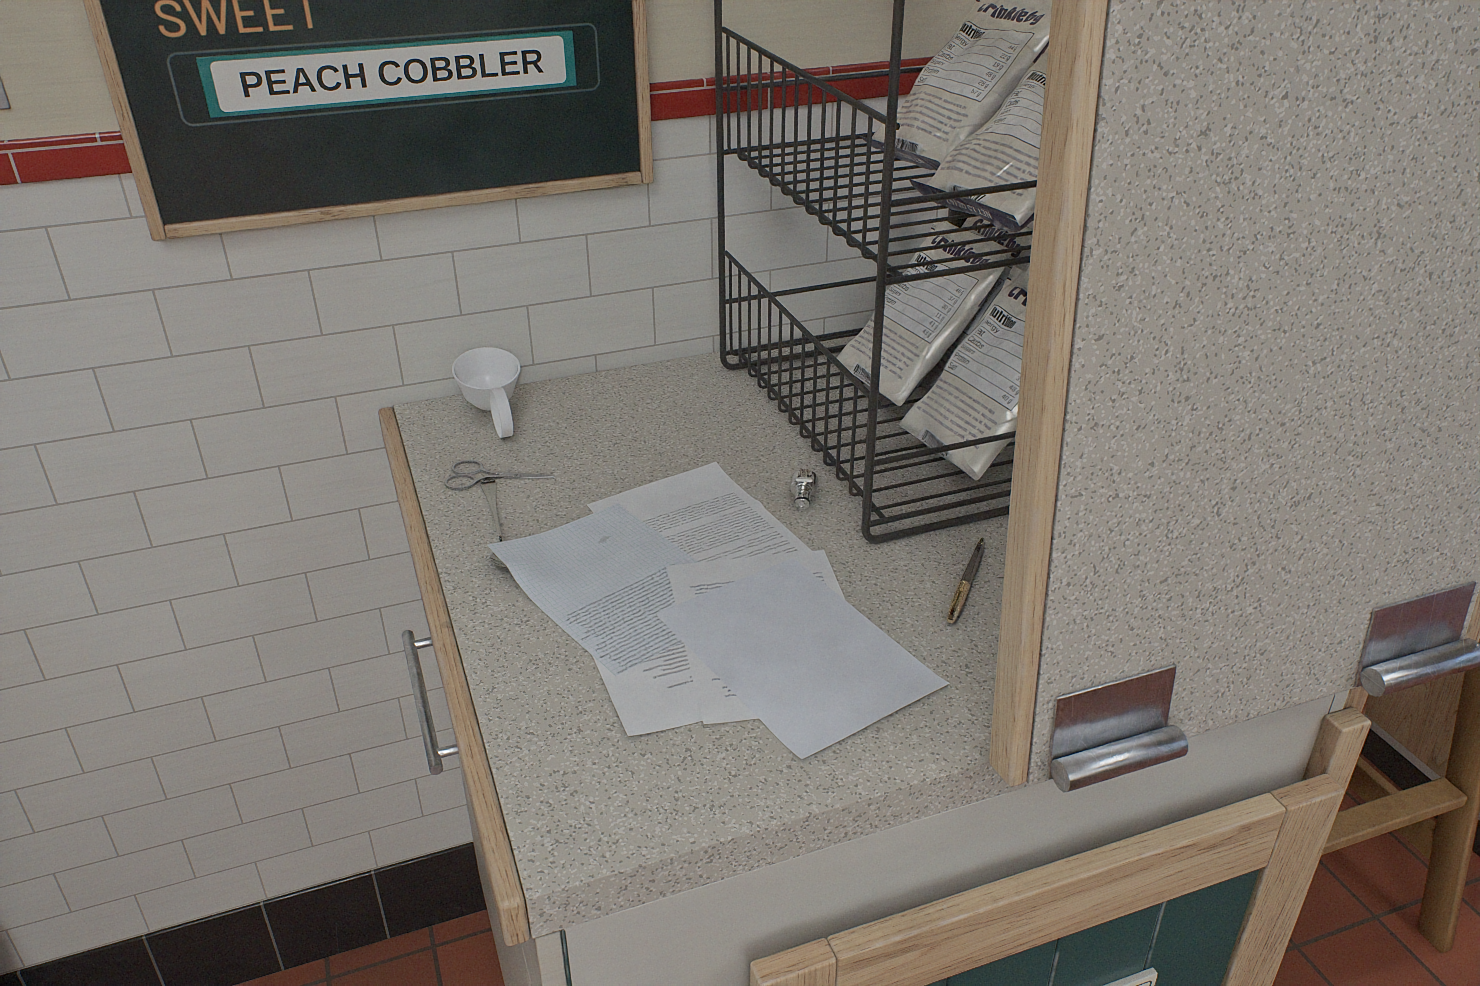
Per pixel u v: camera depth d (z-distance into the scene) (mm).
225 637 1447
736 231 1414
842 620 1011
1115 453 739
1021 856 950
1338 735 990
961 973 925
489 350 1331
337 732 1578
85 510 1307
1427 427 831
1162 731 852
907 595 1043
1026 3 1191
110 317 1215
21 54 1076
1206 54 638
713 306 1454
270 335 1281
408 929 1803
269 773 1573
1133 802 968
